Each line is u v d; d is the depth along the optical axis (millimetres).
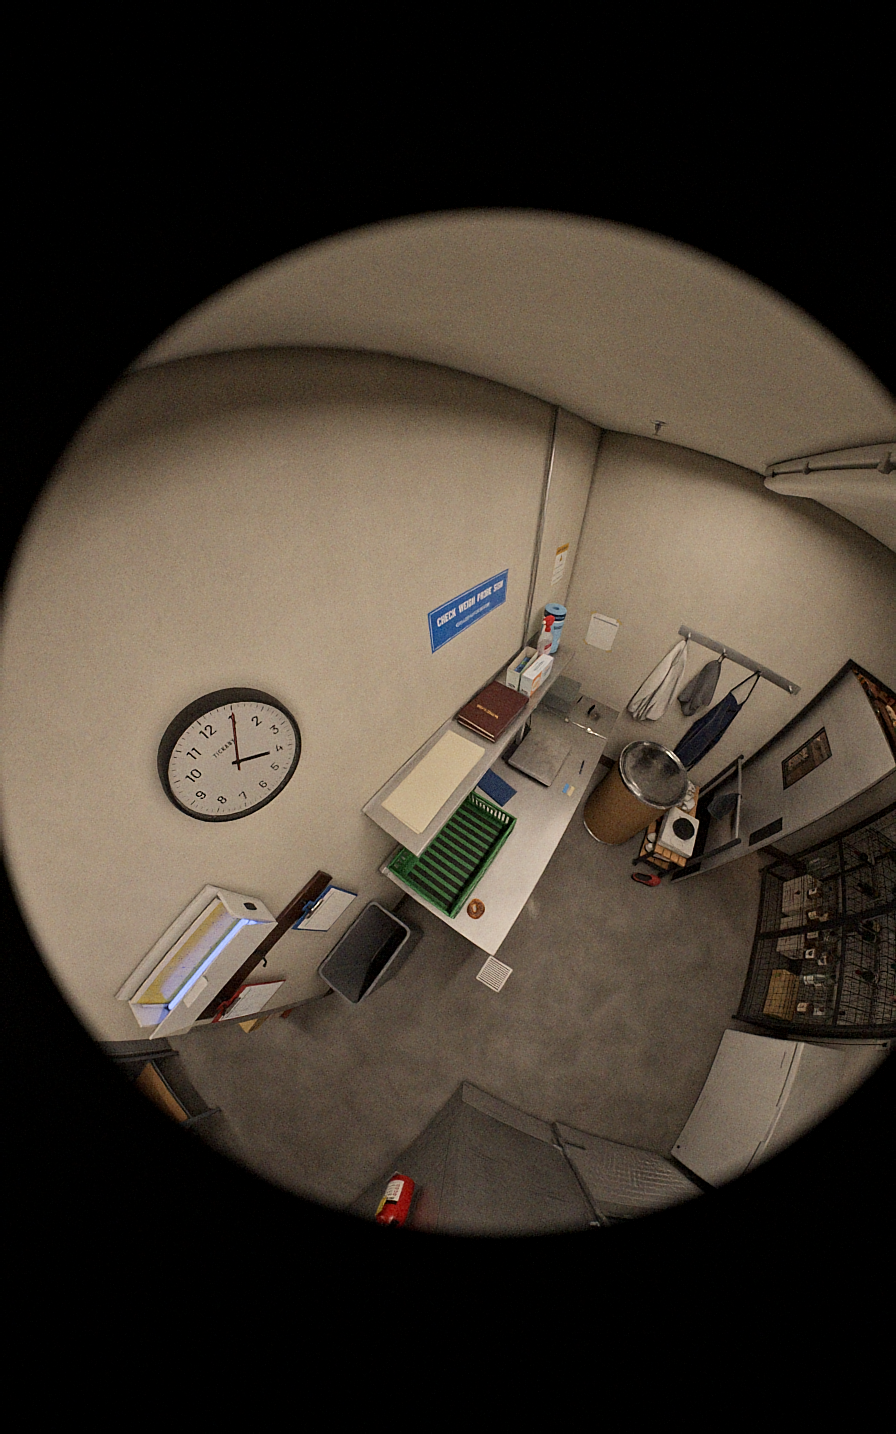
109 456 109
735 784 2028
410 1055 1318
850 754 933
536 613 1657
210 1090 725
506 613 1318
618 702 2384
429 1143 760
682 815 2106
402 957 1559
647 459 1157
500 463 746
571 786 1852
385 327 207
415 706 1033
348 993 1120
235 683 438
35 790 137
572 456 1075
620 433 1129
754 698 1638
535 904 2103
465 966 1773
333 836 917
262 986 728
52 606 125
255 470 291
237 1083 861
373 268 83
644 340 198
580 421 960
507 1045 1416
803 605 1128
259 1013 815
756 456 610
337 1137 797
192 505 243
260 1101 826
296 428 298
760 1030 1267
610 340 223
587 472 1292
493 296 150
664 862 2194
